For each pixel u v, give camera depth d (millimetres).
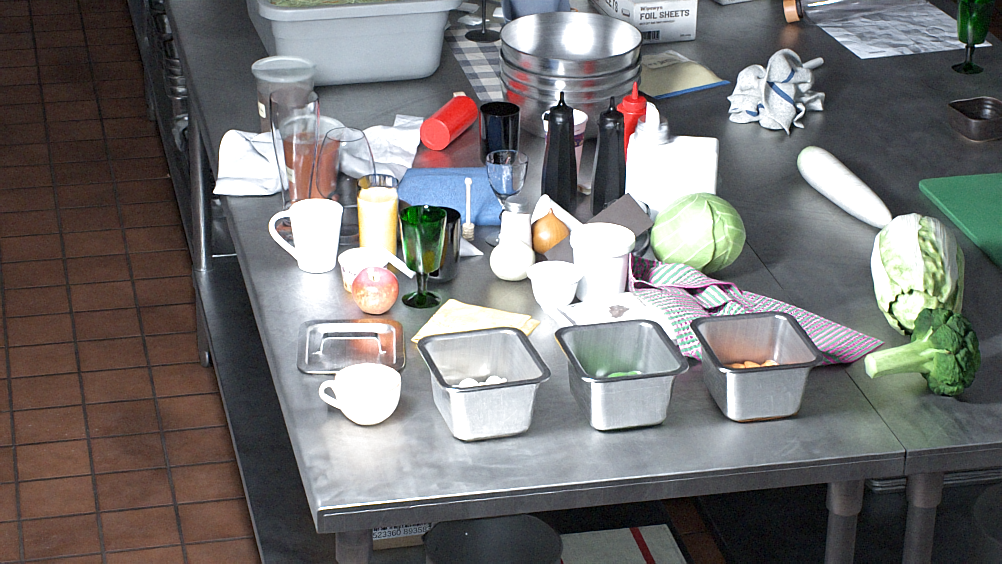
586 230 3719
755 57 4755
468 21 4911
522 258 3752
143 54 6631
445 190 4057
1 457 5068
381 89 4555
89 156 6598
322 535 4324
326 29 4478
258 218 3988
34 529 4805
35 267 5934
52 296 5785
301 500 4436
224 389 4832
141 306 5742
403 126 4344
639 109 4098
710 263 3741
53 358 5487
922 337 3429
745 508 4437
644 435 3328
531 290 3751
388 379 3374
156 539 4776
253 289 3742
